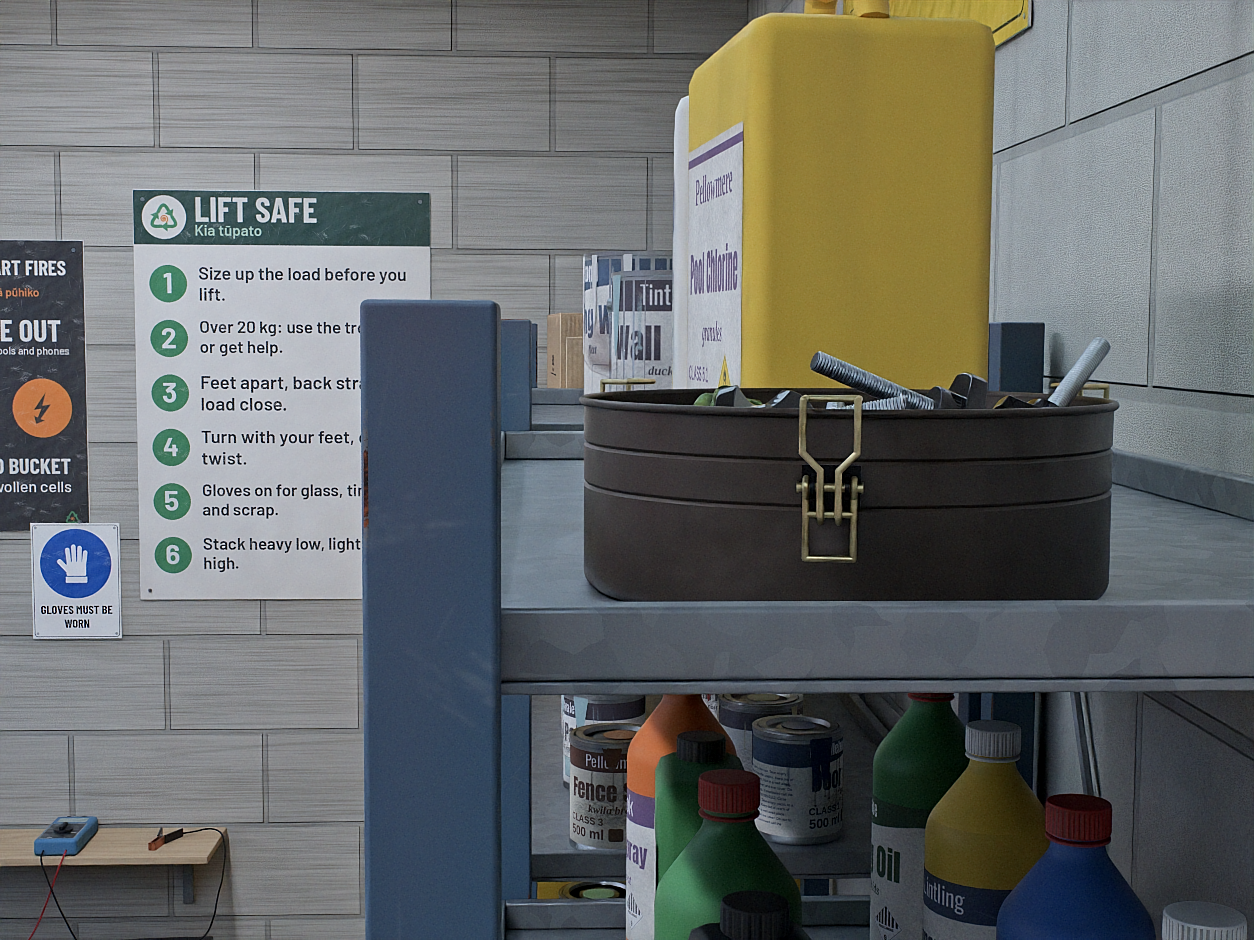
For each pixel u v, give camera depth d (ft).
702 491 1.925
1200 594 2.151
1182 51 3.551
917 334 2.680
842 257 2.653
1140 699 3.799
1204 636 1.624
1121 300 3.927
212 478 11.291
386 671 1.461
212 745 11.463
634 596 2.014
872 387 2.074
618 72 11.211
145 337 11.188
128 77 11.053
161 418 11.240
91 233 11.128
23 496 11.238
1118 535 2.771
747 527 1.899
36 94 11.033
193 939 11.211
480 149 11.209
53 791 11.435
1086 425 1.975
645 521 1.988
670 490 1.954
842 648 1.607
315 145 11.152
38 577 11.288
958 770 3.903
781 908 2.544
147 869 11.514
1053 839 2.877
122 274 11.161
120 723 11.418
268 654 11.429
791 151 2.627
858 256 2.656
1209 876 3.403
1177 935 2.317
